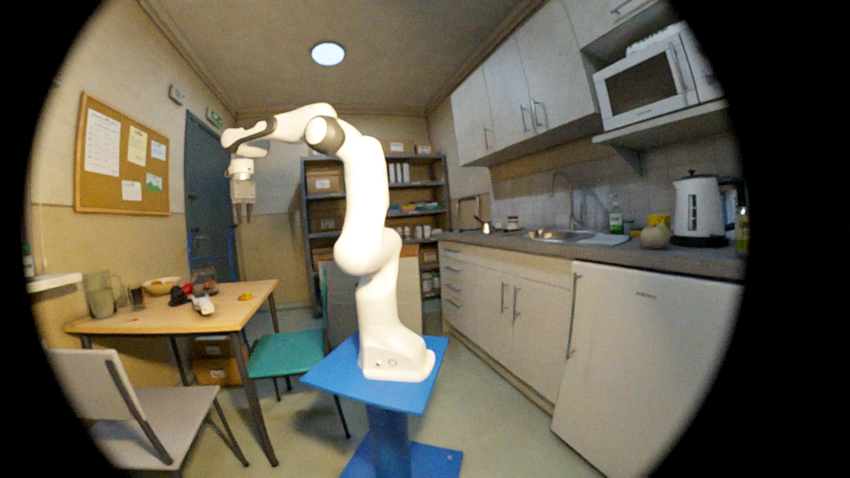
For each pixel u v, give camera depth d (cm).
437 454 78.2
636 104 58.1
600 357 59.7
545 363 87.6
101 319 59.9
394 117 306.2
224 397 114.2
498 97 137.3
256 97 236.8
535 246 90.4
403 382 52.3
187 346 130.2
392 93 269.7
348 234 52.8
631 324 50.7
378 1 130.6
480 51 185.0
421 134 316.1
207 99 180.5
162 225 122.8
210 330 65.4
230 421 95.8
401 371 55.3
